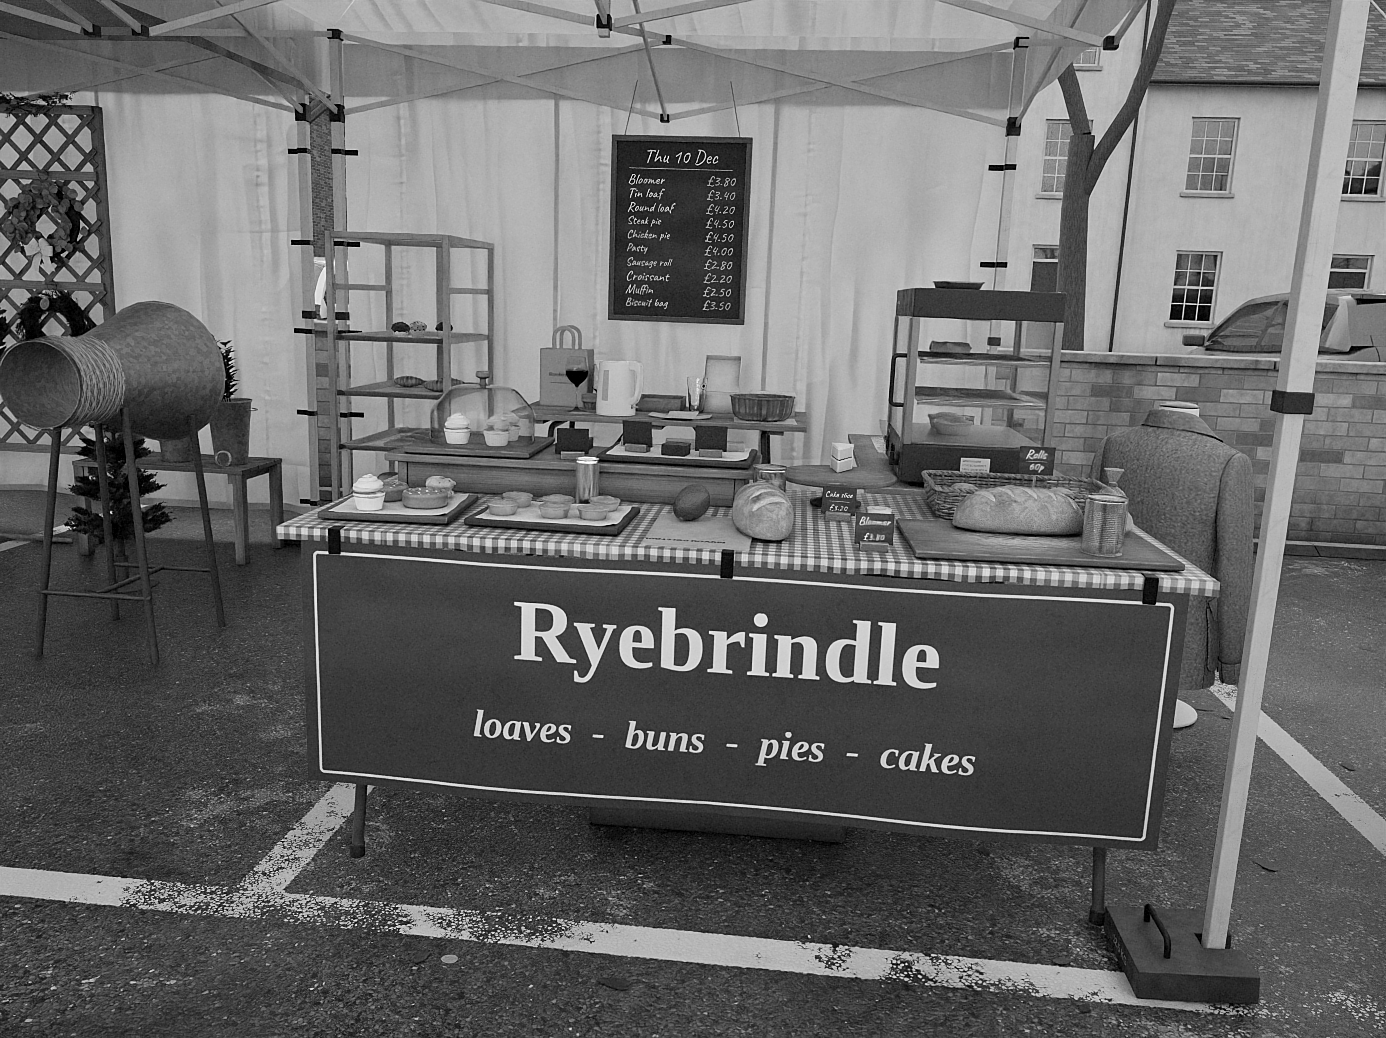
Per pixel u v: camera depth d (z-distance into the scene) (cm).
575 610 211.8
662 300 480.0
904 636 205.7
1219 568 308.1
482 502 246.8
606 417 428.1
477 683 217.0
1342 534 589.1
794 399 452.3
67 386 348.5
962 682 206.0
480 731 218.9
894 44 455.4
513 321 493.8
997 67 451.5
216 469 467.1
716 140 463.8
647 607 209.9
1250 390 580.1
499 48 471.7
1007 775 208.4
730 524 230.3
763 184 470.7
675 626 210.1
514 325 494.1
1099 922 218.7
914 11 436.5
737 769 214.6
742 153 464.4
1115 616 200.7
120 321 349.5
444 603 214.7
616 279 480.4
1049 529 221.2
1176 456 312.6
